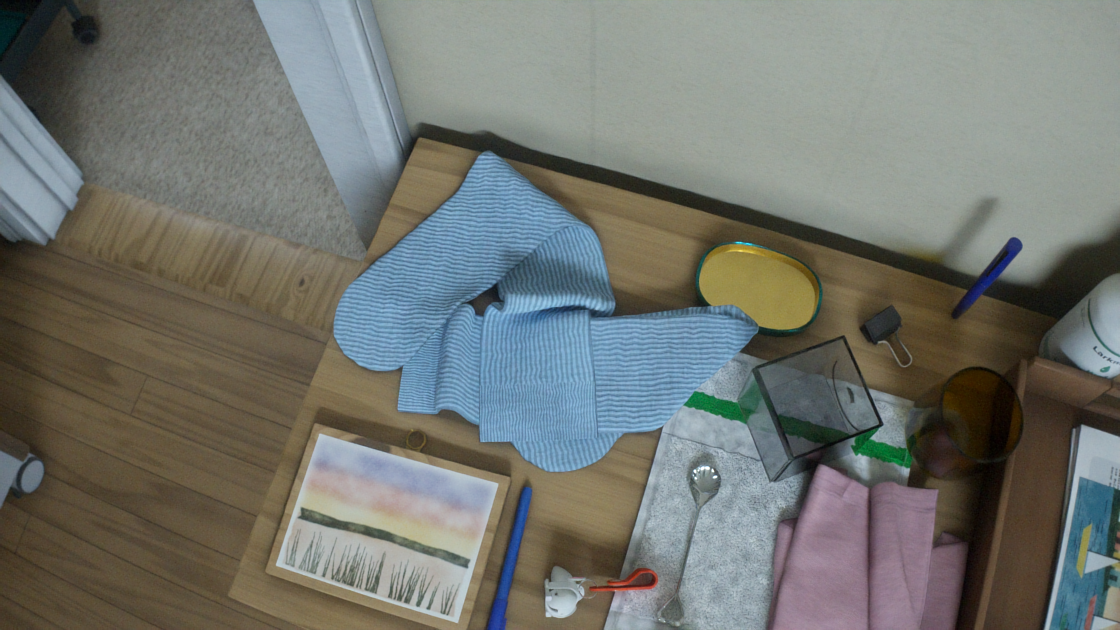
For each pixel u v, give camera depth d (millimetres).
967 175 687
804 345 778
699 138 776
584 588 712
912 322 781
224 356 1667
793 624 671
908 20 566
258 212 1779
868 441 739
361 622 708
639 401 757
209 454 1597
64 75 1955
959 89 605
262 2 756
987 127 628
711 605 697
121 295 1727
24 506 1571
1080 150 607
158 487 1577
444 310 790
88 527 1552
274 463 1586
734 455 742
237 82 1906
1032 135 615
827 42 615
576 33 702
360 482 739
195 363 1665
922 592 683
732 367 770
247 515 1553
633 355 767
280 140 1841
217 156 1836
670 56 691
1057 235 708
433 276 814
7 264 1771
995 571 689
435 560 713
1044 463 720
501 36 736
